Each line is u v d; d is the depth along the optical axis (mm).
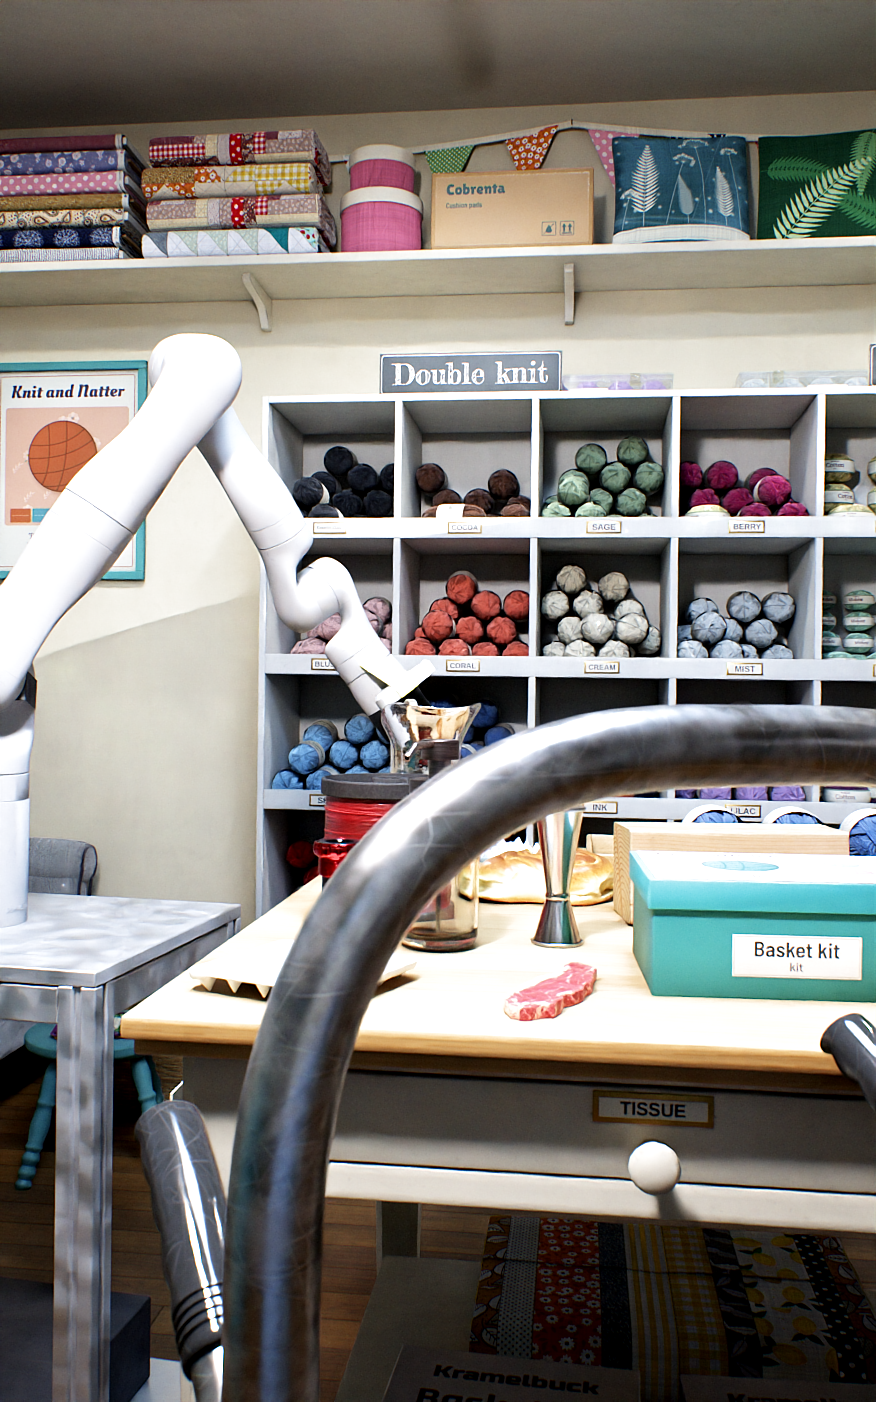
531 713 2713
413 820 396
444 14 2658
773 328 3000
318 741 2955
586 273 2918
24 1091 2915
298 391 3146
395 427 2749
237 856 3167
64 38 2778
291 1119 375
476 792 401
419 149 3076
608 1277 1385
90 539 1335
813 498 2670
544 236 2809
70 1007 1147
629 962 968
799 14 2639
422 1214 2265
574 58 2836
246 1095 383
